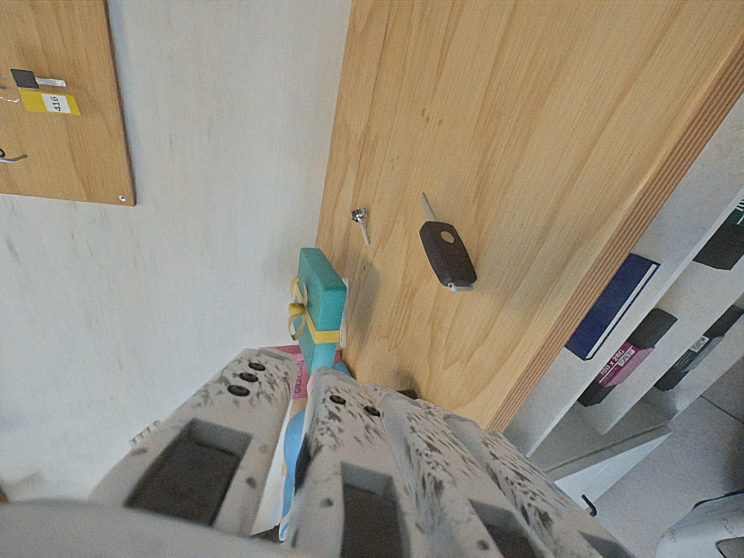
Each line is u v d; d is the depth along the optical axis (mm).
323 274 378
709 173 322
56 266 442
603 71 175
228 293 562
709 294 501
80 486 681
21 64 321
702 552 503
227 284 552
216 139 430
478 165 263
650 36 156
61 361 517
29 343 484
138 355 563
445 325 303
